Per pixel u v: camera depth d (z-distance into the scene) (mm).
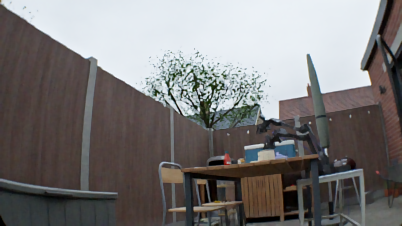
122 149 2541
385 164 3689
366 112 4119
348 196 3843
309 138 2113
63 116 1852
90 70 2238
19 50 1461
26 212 861
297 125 4588
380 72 3756
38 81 1637
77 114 2015
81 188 1888
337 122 4304
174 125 3780
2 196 744
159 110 3413
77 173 1887
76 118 1997
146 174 2862
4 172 1200
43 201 988
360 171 1386
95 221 1295
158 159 3181
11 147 1316
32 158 1487
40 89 1657
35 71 1618
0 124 1242
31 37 1573
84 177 1951
